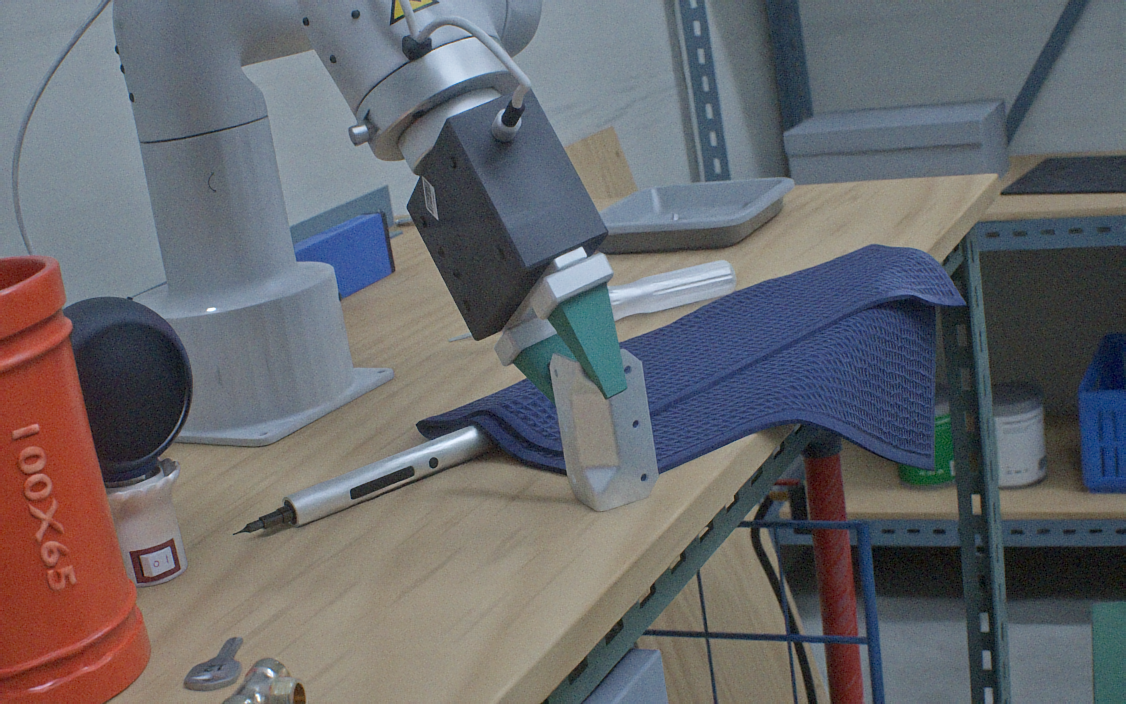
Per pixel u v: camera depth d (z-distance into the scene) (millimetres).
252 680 602
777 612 2136
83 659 631
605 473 761
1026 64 2492
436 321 1173
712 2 2436
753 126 2571
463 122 727
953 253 1309
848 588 1638
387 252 1354
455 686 610
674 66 2300
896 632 2386
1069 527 2233
